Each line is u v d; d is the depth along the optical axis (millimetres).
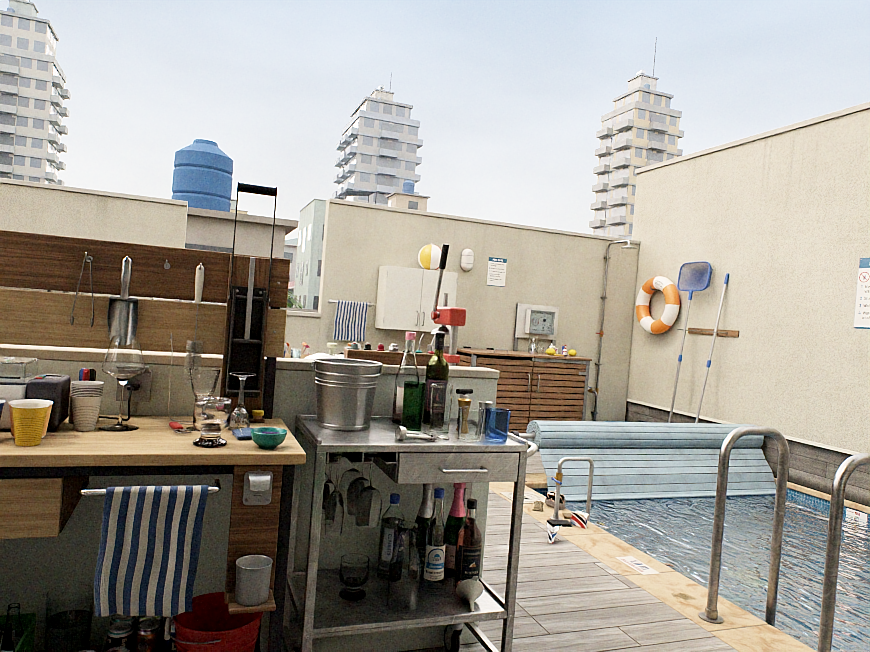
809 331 5277
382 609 1855
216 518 1976
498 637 2356
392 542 2043
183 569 1424
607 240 7242
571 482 4755
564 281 7068
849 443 4895
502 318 6822
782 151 5645
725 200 6222
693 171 6656
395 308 6097
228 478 1984
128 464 1422
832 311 5099
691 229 6626
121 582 1390
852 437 4876
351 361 2054
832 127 5208
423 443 1789
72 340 1774
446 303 2542
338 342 6218
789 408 5404
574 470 4812
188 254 1869
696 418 6057
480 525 2291
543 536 3518
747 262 5921
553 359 6363
